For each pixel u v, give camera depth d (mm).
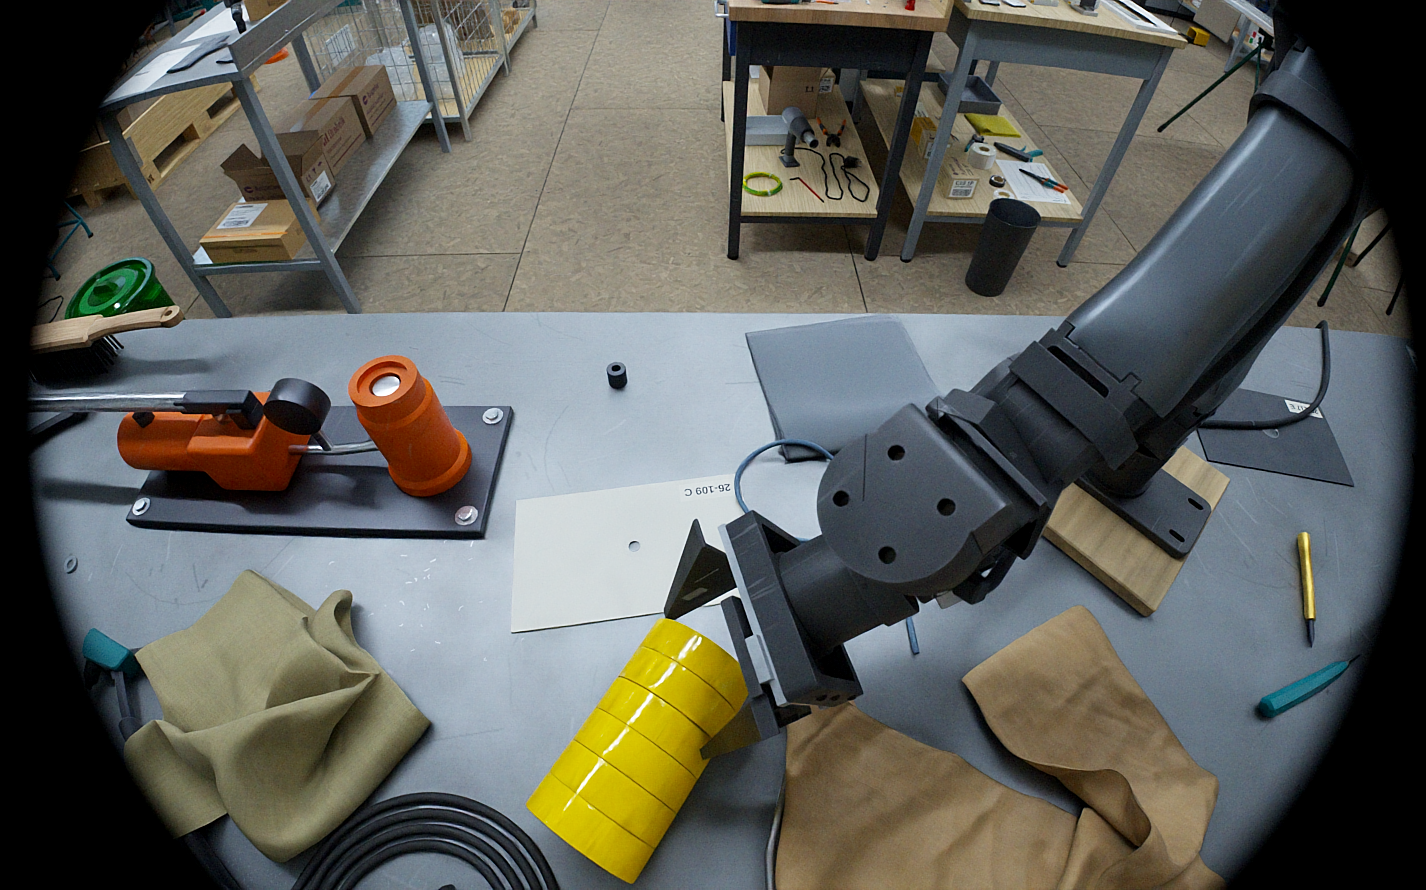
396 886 344
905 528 224
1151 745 406
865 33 1593
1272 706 406
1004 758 407
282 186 1556
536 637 456
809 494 543
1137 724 416
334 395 602
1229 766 394
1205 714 421
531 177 2518
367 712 394
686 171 2572
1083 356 261
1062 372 264
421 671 435
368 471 533
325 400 478
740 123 1790
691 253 2204
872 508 232
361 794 367
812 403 597
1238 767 393
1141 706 423
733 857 367
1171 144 3017
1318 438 598
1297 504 545
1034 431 272
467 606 469
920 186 2138
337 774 368
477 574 486
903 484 229
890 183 1956
